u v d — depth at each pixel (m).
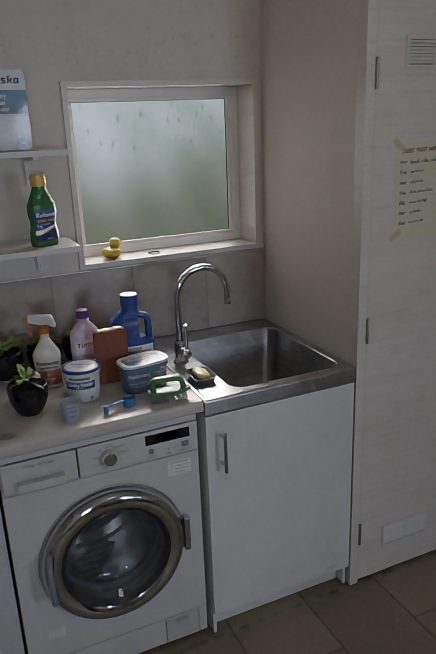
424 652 2.110
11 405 1.855
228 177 2.608
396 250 2.079
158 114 2.432
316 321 2.327
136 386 1.981
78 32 2.095
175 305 2.173
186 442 1.970
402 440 2.332
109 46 2.147
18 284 2.227
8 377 2.106
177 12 2.210
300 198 2.289
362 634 2.193
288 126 2.282
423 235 2.110
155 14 2.181
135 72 2.206
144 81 2.215
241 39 2.331
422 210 2.079
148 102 2.404
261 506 2.133
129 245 2.496
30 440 1.729
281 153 2.357
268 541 2.189
